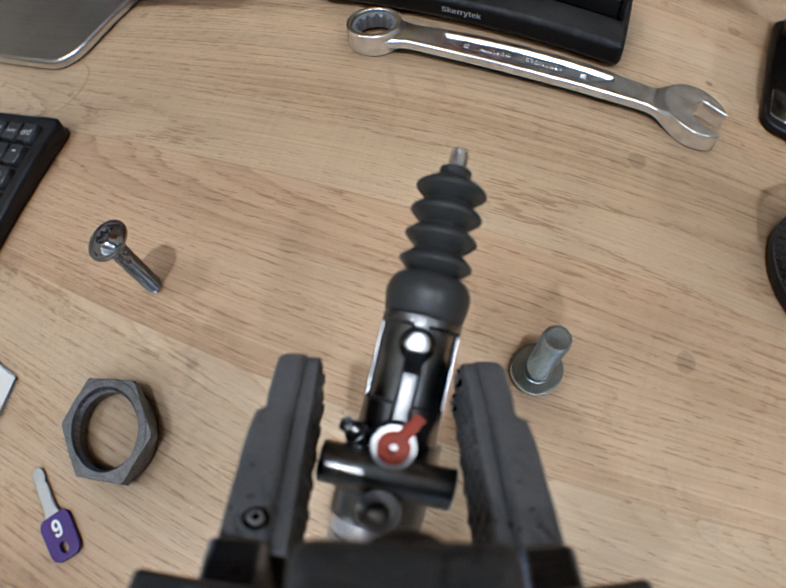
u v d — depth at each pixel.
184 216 0.280
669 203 0.262
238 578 0.069
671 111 0.270
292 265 0.262
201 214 0.279
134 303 0.260
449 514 0.209
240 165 0.291
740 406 0.215
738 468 0.204
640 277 0.246
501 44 0.303
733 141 0.278
